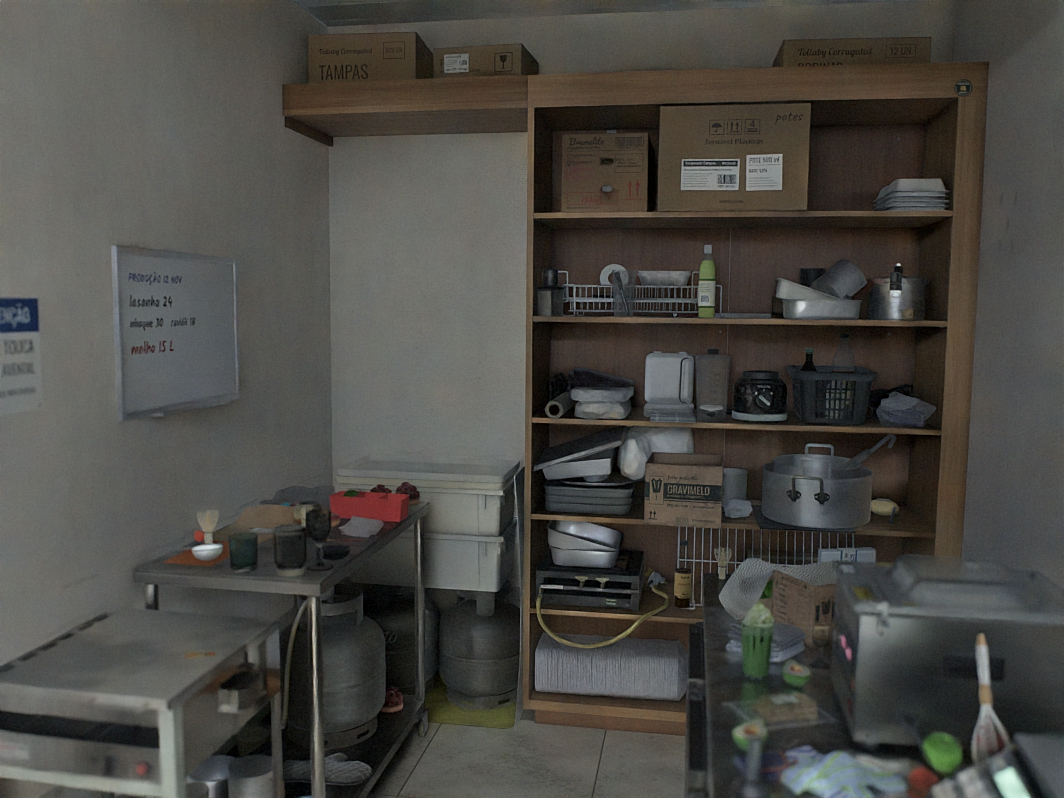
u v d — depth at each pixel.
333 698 3.026
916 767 1.928
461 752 3.408
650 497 3.377
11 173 2.142
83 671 2.074
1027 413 2.681
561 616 4.038
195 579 2.483
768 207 3.232
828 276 3.370
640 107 3.364
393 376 4.078
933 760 1.897
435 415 4.062
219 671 2.126
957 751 1.889
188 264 2.903
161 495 2.807
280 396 3.614
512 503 3.948
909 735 1.989
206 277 3.014
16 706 2.002
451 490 3.697
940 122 3.354
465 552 3.727
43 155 2.248
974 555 3.139
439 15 3.809
